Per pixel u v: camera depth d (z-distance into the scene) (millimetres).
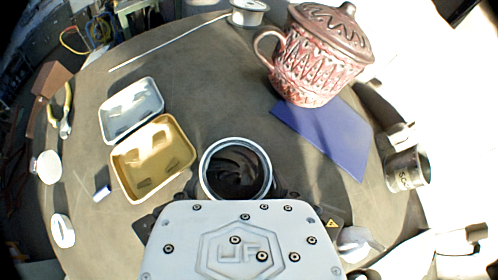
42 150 92
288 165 207
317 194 203
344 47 119
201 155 183
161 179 158
